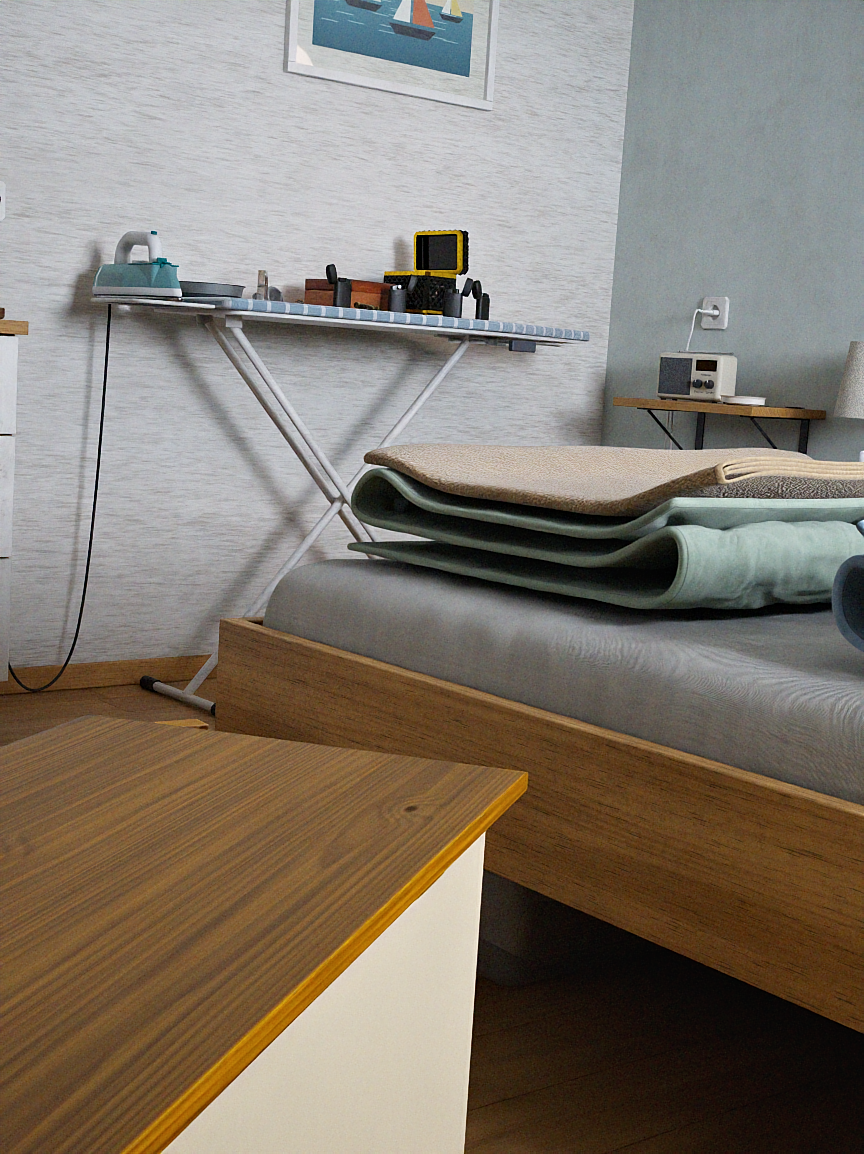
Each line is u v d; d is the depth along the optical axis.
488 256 4.214
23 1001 0.740
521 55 4.192
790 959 1.467
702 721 1.595
